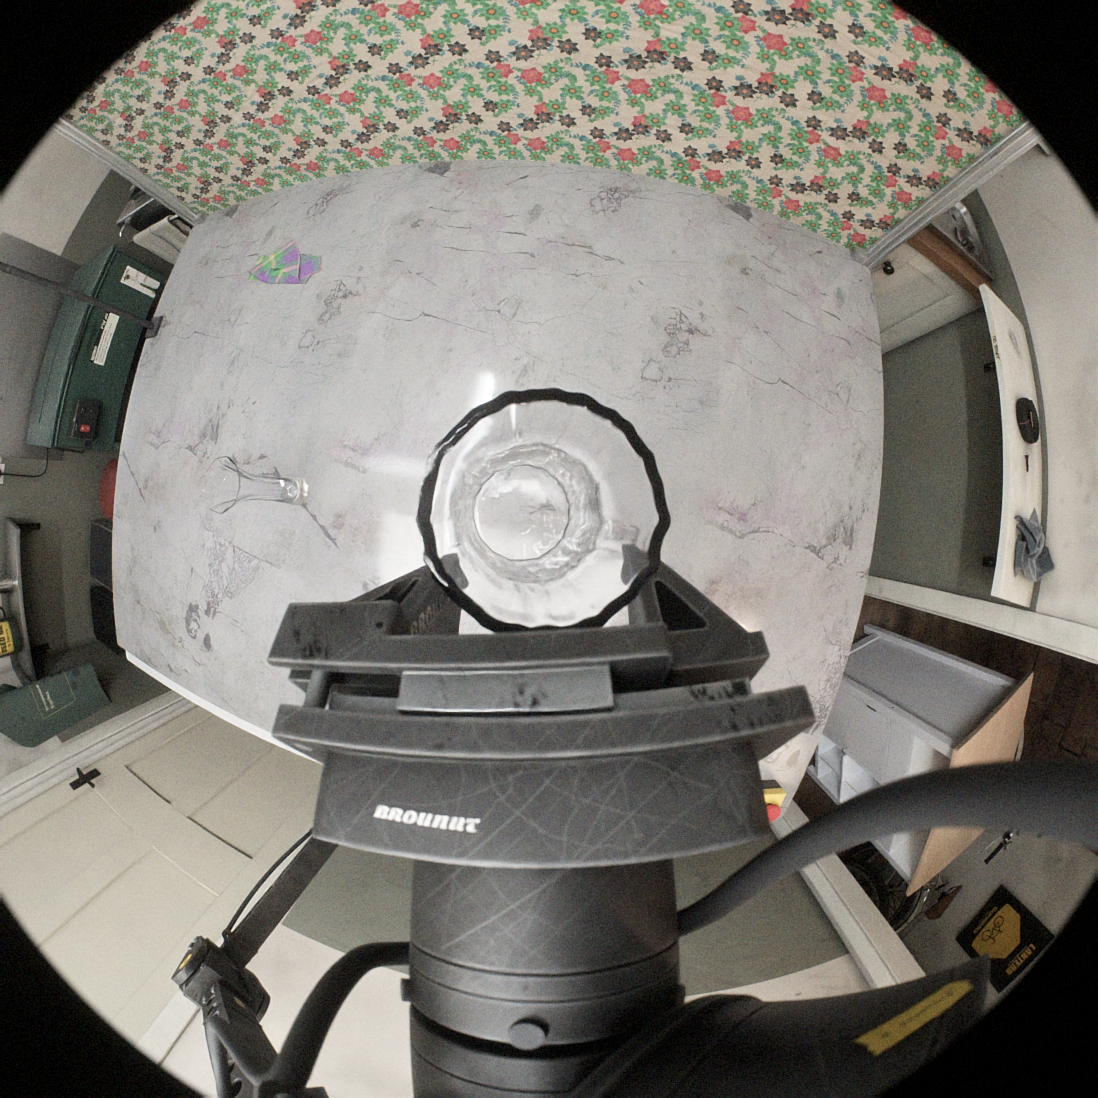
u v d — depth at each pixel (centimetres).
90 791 50.8
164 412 62.9
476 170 56.9
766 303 57.2
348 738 6.0
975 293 44.9
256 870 65.9
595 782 5.6
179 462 63.5
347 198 58.0
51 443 57.6
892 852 74.9
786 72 19.8
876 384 57.1
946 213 40.5
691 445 59.9
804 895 76.7
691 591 10.7
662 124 40.8
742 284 57.1
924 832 72.7
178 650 66.9
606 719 6.0
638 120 41.1
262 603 64.7
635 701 7.0
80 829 35.9
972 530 62.5
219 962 12.3
